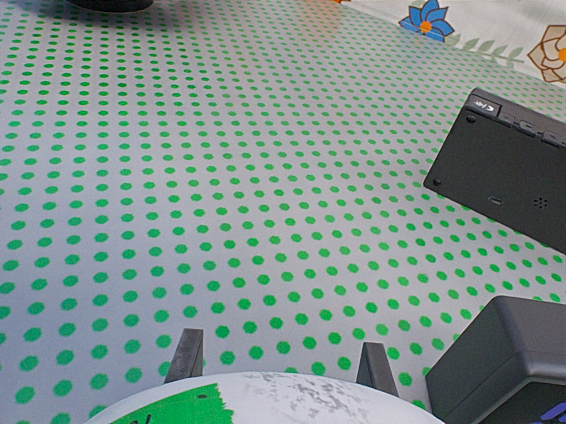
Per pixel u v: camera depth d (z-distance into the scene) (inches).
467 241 11.04
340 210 10.97
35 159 10.23
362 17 21.77
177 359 3.32
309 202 10.97
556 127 10.45
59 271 8.21
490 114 10.38
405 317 8.96
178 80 14.04
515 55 20.18
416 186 12.33
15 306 7.56
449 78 18.31
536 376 5.34
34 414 6.42
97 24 15.79
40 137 10.82
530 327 5.84
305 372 7.69
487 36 20.30
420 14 21.13
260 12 19.65
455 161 11.44
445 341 8.72
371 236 10.51
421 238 10.79
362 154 12.97
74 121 11.53
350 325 8.57
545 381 5.41
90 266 8.42
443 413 7.10
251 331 8.07
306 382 2.47
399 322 8.84
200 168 11.12
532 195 10.93
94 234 8.99
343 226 10.57
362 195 11.57
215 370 7.41
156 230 9.38
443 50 20.58
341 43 18.83
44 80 12.62
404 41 20.46
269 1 20.90
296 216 10.51
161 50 15.28
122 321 7.73
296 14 20.33
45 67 13.12
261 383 2.41
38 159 10.25
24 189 9.50
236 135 12.46
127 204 9.76
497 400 5.84
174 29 16.70
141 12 17.25
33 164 10.10
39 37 14.34
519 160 10.62
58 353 7.12
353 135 13.64
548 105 18.23
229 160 11.58
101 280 8.24
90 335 7.44
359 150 13.10
